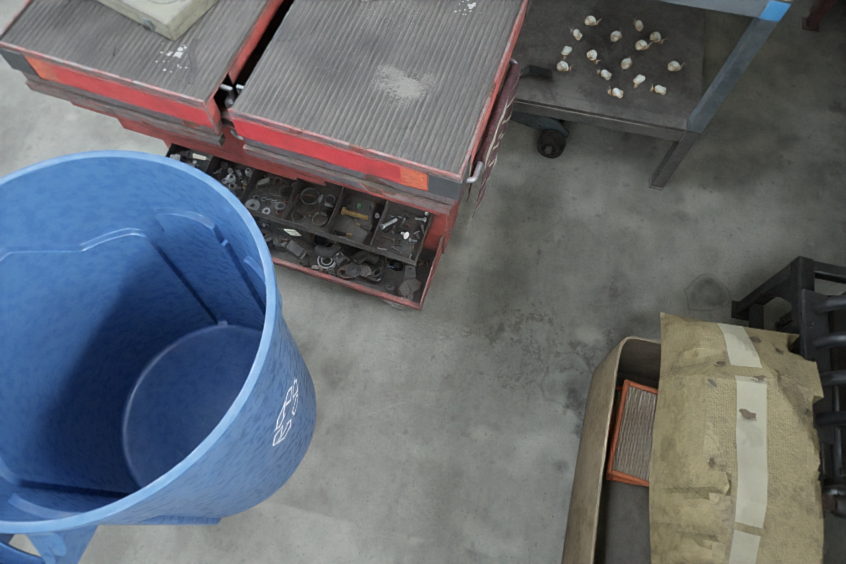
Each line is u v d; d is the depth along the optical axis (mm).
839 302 1371
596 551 1521
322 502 1564
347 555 1515
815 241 1895
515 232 1892
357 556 1514
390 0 1153
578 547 1373
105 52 1091
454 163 1008
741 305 1757
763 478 1124
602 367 1571
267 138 1079
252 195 1552
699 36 1847
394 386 1690
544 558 1518
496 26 1134
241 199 1521
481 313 1781
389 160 1013
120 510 824
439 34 1124
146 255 1340
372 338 1745
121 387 1613
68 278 1268
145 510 946
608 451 1576
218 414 1619
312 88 1068
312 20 1134
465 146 1019
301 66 1084
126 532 1529
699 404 1230
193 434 1597
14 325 1196
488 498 1574
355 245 1492
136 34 1109
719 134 2057
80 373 1430
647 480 1509
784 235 1902
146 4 1082
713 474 1148
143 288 1448
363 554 1516
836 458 1327
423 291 1653
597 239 1887
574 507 1469
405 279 1664
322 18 1132
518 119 1994
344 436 1632
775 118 2087
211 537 1527
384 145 1021
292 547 1520
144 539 1523
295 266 1636
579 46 1824
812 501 1115
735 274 1845
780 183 1980
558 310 1789
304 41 1109
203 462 913
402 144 1023
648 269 1847
